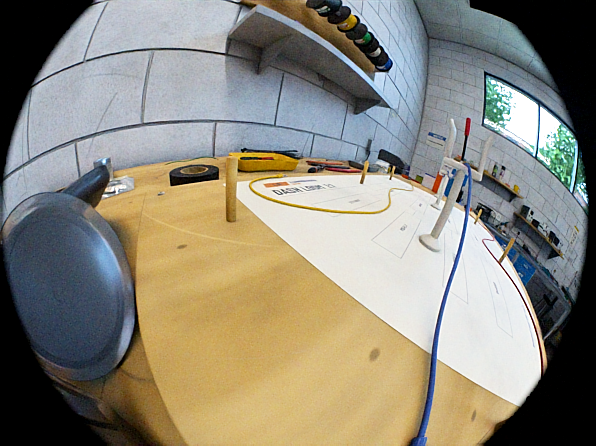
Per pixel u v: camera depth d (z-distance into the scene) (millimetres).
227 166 94
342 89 593
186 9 118
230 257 83
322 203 171
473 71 718
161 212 105
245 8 199
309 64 412
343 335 54
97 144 173
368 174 439
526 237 661
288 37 246
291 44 290
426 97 1513
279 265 85
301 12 266
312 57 356
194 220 106
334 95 593
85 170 168
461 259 112
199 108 324
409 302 69
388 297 72
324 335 53
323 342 51
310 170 346
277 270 81
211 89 315
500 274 89
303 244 104
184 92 275
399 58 746
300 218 134
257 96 406
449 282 58
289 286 74
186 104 296
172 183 186
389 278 85
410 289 78
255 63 340
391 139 1185
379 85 747
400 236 135
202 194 145
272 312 60
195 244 85
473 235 188
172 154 336
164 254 72
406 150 1650
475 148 1204
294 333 53
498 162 958
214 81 307
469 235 182
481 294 68
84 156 153
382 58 476
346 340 52
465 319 52
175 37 164
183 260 73
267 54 312
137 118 226
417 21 623
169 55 189
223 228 104
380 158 891
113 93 145
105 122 166
